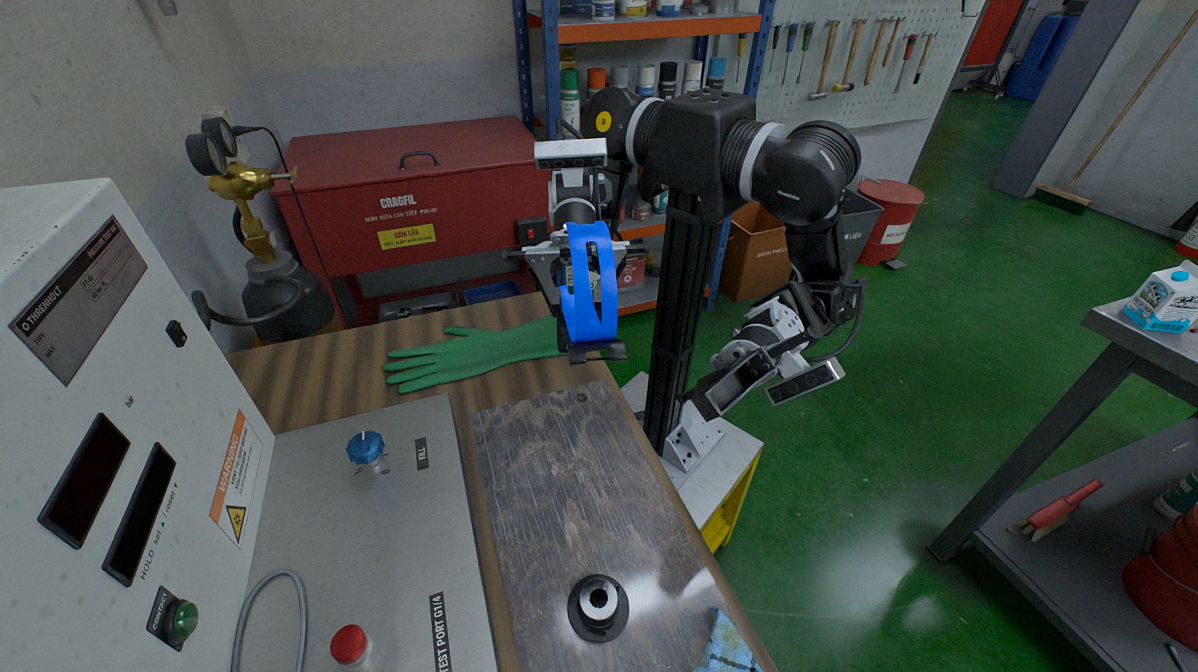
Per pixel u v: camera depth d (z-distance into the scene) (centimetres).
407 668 40.1
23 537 25.2
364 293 209.9
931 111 255.1
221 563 42.1
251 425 53.5
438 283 219.3
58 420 28.8
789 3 195.2
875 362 203.7
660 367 94.9
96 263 34.9
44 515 26.3
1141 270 260.3
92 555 29.1
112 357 34.5
